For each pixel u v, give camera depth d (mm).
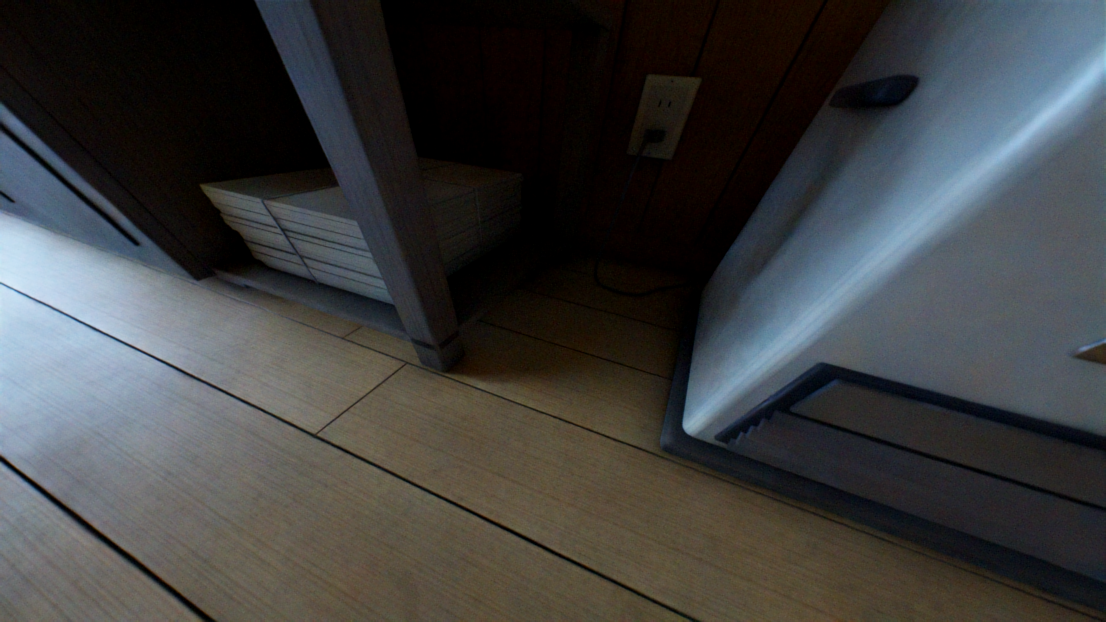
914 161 132
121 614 179
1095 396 132
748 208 490
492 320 438
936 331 137
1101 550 176
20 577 189
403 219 205
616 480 266
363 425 289
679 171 489
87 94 270
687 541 233
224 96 343
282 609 186
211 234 380
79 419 273
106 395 294
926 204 115
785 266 215
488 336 409
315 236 310
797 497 255
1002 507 180
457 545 219
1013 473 163
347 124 157
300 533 218
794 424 198
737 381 214
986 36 123
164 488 234
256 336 374
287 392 312
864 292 138
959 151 110
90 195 309
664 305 508
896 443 178
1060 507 166
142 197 320
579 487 259
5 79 237
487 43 463
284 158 414
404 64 529
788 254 219
